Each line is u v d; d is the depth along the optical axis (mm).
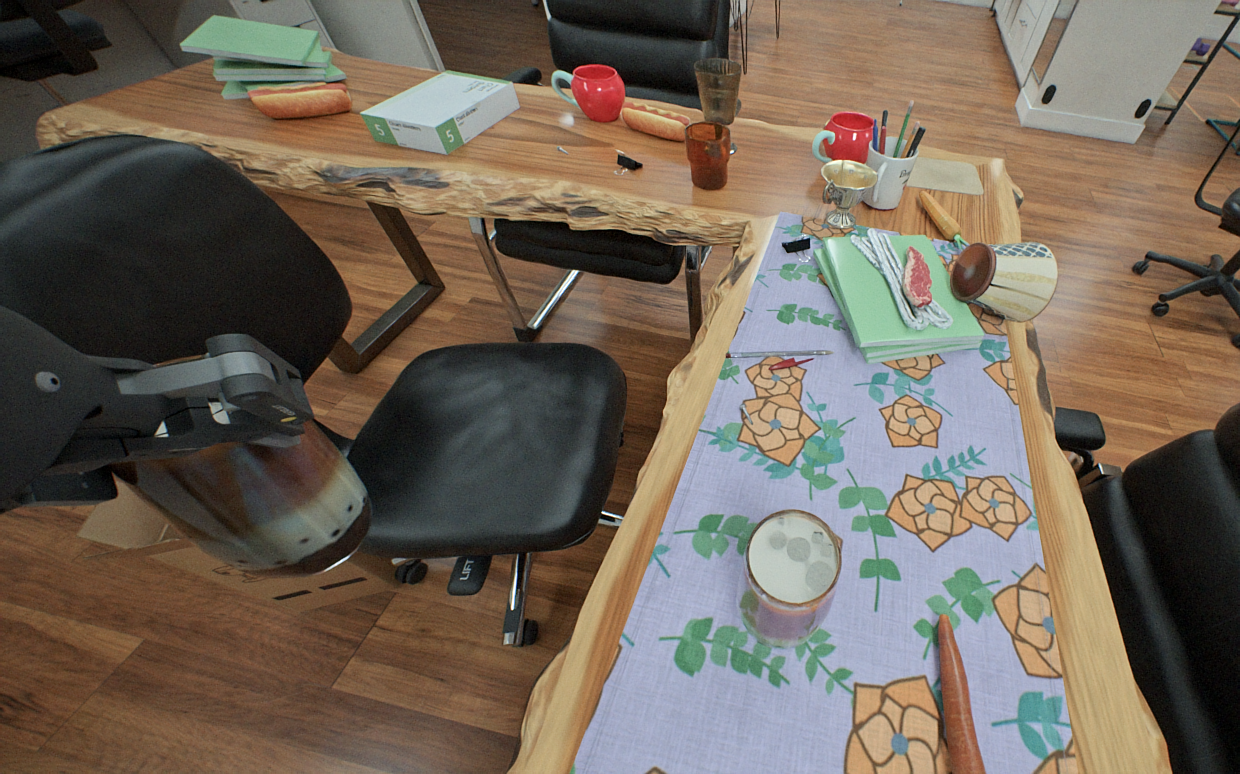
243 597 1069
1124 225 2419
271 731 927
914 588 445
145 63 2173
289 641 1023
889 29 4387
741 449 527
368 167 839
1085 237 2317
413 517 760
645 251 1237
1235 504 499
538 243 1268
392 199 847
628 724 364
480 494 793
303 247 756
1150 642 528
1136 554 584
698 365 602
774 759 357
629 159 888
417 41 2487
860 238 744
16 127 1875
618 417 973
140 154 589
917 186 939
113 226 556
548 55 3332
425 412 888
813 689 388
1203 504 523
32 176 518
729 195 869
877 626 421
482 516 770
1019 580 457
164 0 2030
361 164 844
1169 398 1673
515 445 856
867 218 854
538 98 1074
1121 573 581
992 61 4001
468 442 857
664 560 444
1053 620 437
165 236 599
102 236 546
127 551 718
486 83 984
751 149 992
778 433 544
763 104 3063
